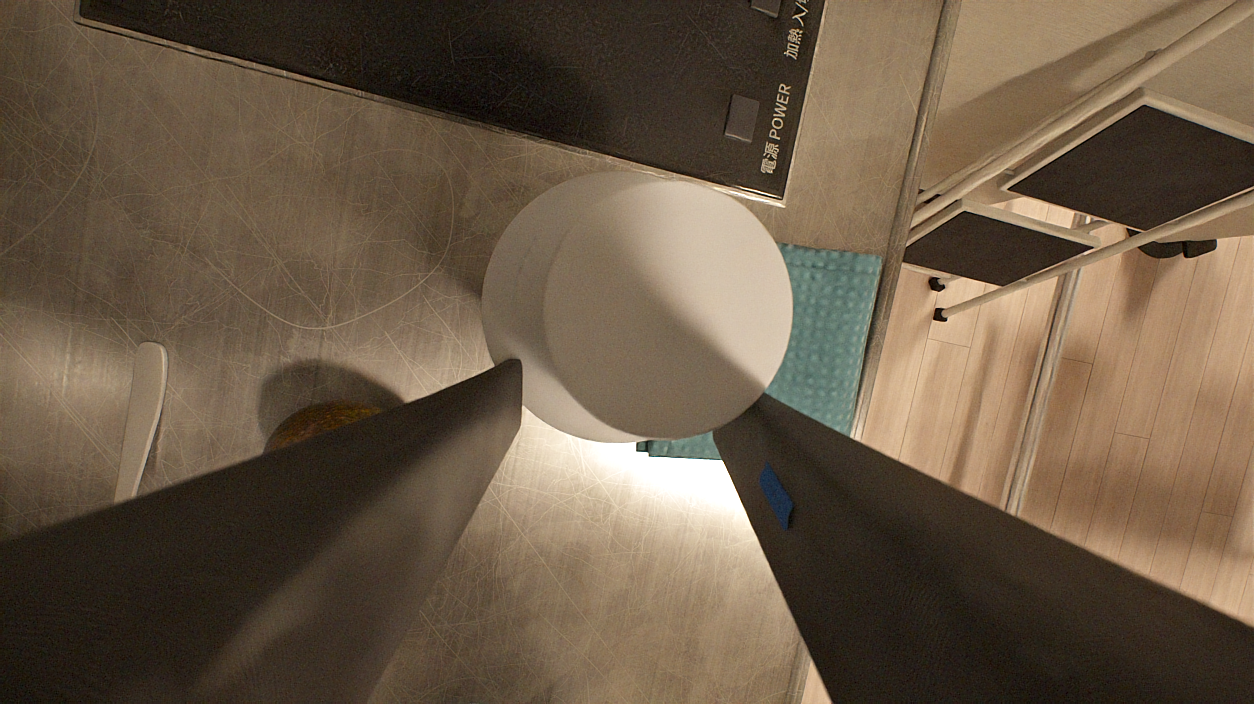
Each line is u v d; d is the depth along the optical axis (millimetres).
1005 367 1362
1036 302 1359
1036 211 1330
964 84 755
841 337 302
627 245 70
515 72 266
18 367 242
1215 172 689
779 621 334
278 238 257
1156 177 710
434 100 261
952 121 866
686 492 313
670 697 325
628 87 278
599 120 277
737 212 73
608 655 314
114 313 247
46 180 237
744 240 73
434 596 290
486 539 293
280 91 251
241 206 253
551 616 305
